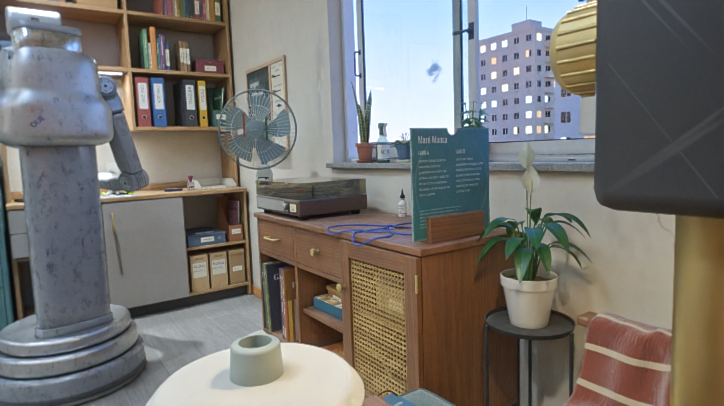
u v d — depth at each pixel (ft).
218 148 12.159
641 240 4.011
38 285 6.458
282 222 6.473
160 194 10.010
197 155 11.872
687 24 0.389
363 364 5.108
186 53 10.741
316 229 5.707
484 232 4.506
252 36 10.247
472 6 5.617
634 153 0.432
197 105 11.025
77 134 6.467
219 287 10.944
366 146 7.158
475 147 4.732
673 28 0.398
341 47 7.908
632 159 0.434
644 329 3.487
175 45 10.920
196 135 11.829
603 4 0.445
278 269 7.338
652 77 0.414
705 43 0.380
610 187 0.452
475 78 5.672
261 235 7.217
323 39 7.891
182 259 10.355
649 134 0.420
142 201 9.830
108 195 9.791
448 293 4.455
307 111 8.541
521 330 4.154
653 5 0.409
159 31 11.181
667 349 3.279
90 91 6.607
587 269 4.428
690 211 0.403
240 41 10.819
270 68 9.565
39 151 6.344
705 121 0.385
